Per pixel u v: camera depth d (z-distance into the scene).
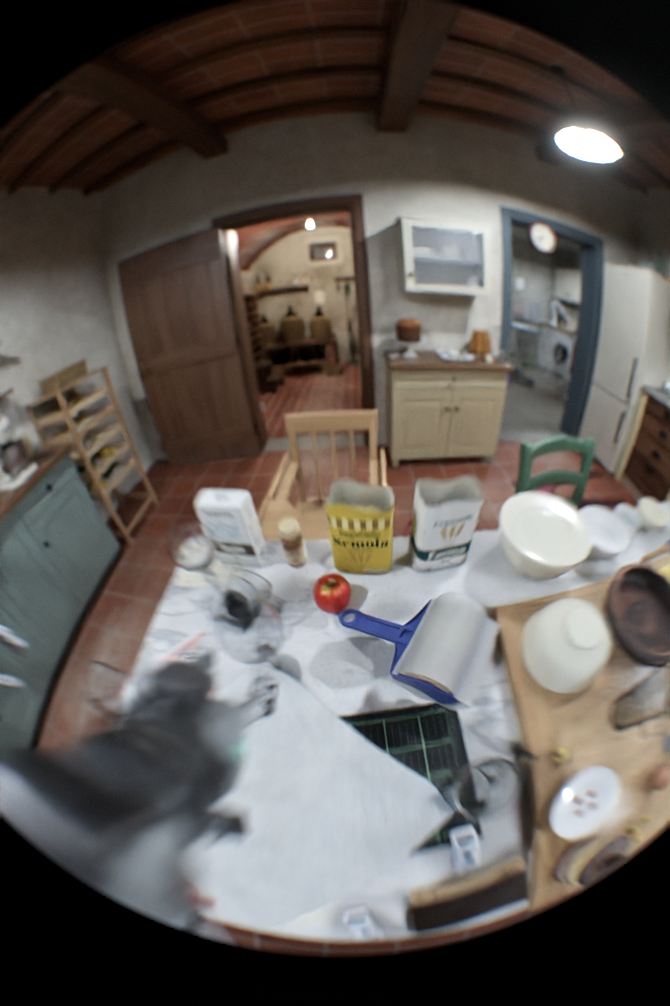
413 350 2.221
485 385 1.950
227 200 1.548
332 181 1.491
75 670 0.972
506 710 0.305
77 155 0.555
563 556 0.416
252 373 2.552
